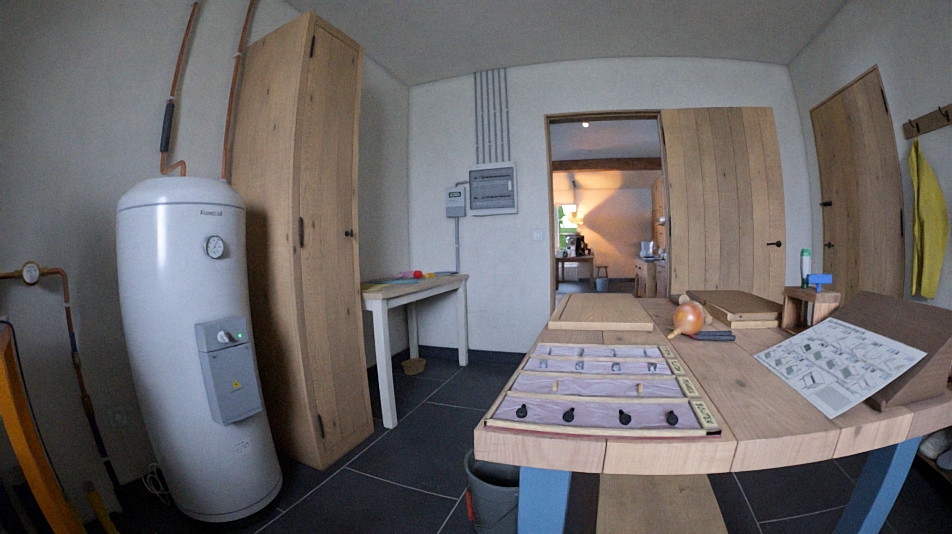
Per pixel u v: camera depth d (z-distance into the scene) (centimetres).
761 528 76.2
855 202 140.4
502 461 39.2
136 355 76.1
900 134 85.5
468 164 296.6
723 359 55.9
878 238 119.3
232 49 130.8
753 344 61.7
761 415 33.4
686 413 37.9
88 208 77.1
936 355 18.3
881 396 23.9
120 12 67.4
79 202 73.0
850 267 150.5
